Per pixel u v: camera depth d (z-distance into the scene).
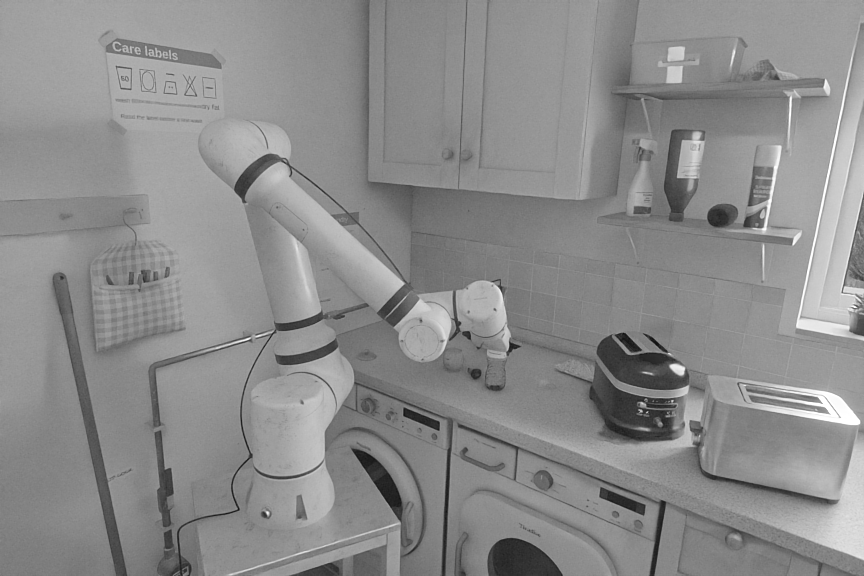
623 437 1.394
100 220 1.332
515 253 2.026
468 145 1.700
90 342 1.381
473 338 1.447
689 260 1.671
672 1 1.577
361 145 2.002
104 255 1.325
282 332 1.331
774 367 1.575
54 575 1.411
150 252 1.413
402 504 1.751
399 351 1.923
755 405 1.173
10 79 1.162
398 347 1.960
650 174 1.696
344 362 1.447
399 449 1.774
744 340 1.610
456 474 1.638
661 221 1.538
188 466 1.666
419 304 1.162
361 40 1.915
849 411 1.161
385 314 1.151
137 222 1.402
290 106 1.730
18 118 1.185
